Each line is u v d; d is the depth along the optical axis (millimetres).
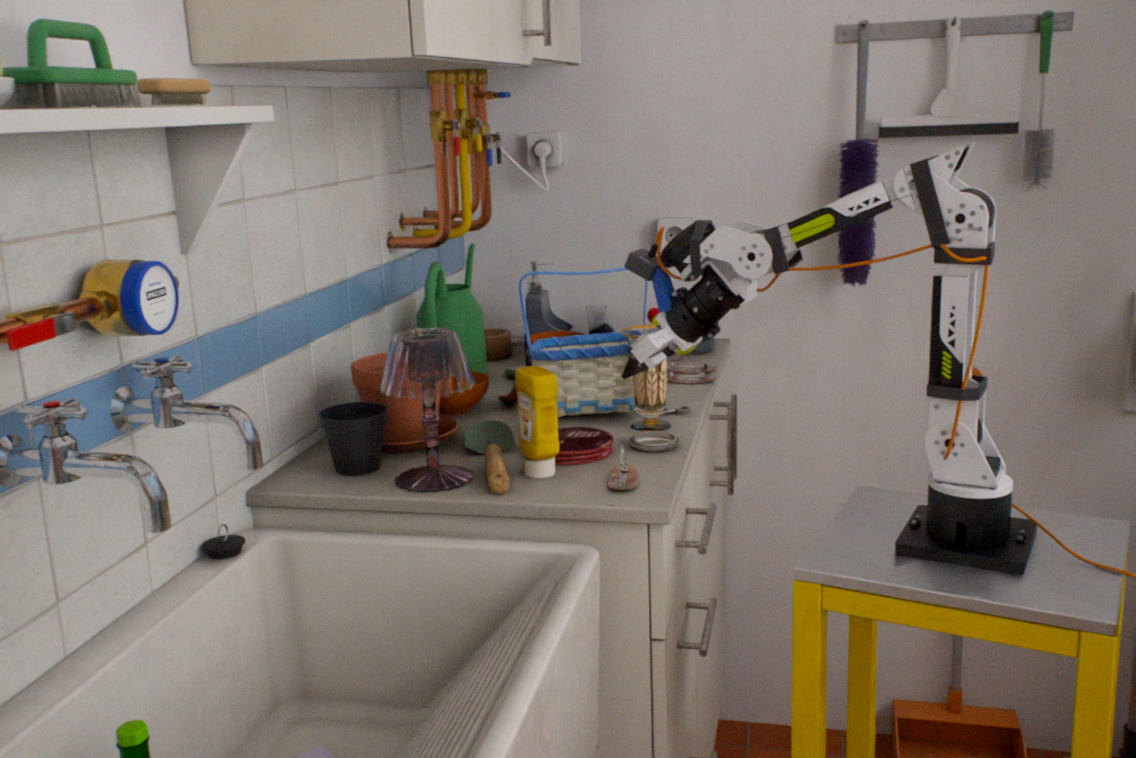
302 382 1657
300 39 1325
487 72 2310
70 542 1151
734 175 2260
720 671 2389
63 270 1131
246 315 1491
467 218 2077
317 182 1695
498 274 2414
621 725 1482
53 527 1125
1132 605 2317
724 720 2569
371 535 1435
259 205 1521
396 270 2021
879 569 1292
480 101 2146
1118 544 1346
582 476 1511
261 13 1327
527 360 1850
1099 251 2160
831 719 2517
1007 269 2201
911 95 2157
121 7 1228
